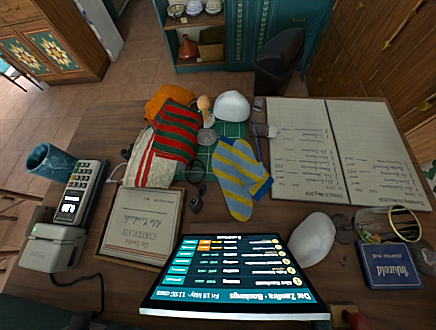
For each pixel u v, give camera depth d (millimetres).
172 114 416
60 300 326
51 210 411
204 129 427
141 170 367
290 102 456
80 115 1665
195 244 293
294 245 281
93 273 341
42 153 406
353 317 228
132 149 386
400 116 586
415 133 557
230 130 450
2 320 254
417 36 519
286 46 825
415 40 526
